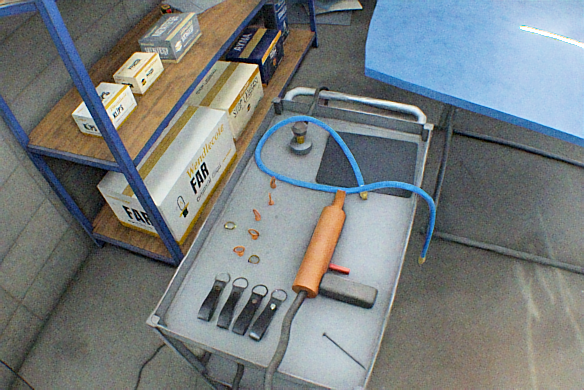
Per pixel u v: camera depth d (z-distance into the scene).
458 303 1.425
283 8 2.269
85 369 1.508
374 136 0.972
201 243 0.862
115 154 1.124
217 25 1.580
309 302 0.758
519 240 1.519
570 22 0.967
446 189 1.736
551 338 1.246
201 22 1.620
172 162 1.556
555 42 0.927
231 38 1.521
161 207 1.453
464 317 1.388
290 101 1.043
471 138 1.886
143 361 1.500
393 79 0.974
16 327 1.498
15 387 1.487
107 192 1.552
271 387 0.634
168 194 1.472
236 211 0.911
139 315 1.621
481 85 0.907
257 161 0.974
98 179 1.801
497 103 0.864
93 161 1.214
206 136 1.610
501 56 0.945
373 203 0.864
